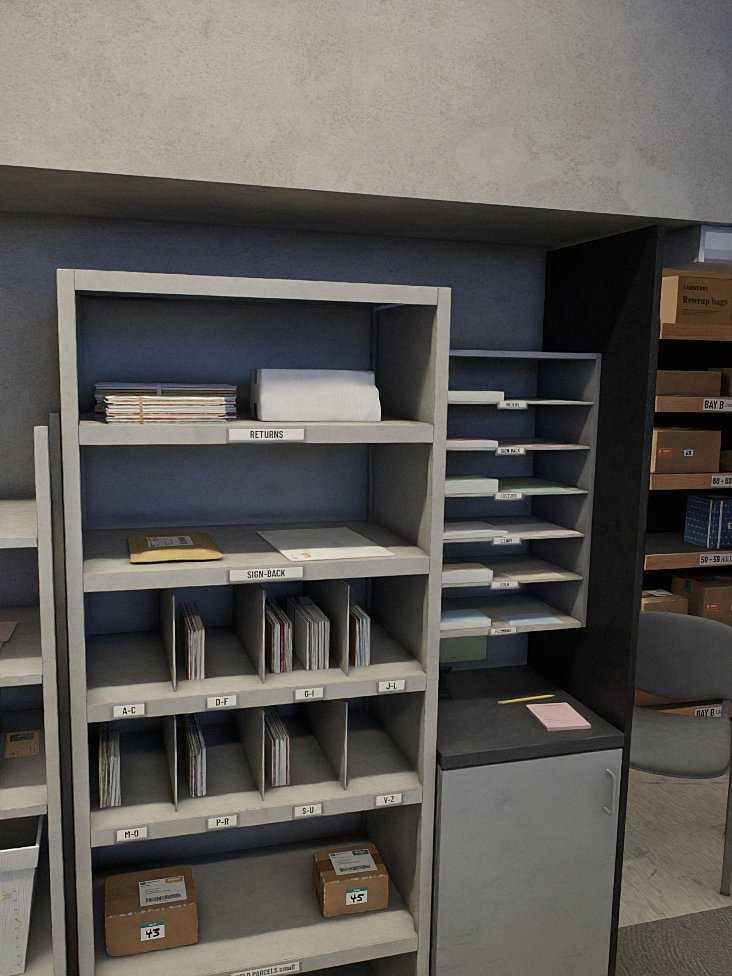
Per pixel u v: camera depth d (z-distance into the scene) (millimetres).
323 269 2144
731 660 3203
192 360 2070
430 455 1806
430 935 1978
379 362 2161
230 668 1876
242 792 1861
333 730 1959
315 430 1712
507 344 2318
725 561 4157
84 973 1736
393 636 2107
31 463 2012
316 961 1885
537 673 2399
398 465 2041
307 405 1799
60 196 1731
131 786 1878
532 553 2396
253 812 1792
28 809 1629
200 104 1537
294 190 1627
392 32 1617
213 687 1764
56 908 1670
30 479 2016
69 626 1628
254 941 1923
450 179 1690
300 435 1704
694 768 2860
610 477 2042
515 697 2220
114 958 1860
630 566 1973
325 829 2352
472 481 2036
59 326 1547
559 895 2025
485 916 1973
